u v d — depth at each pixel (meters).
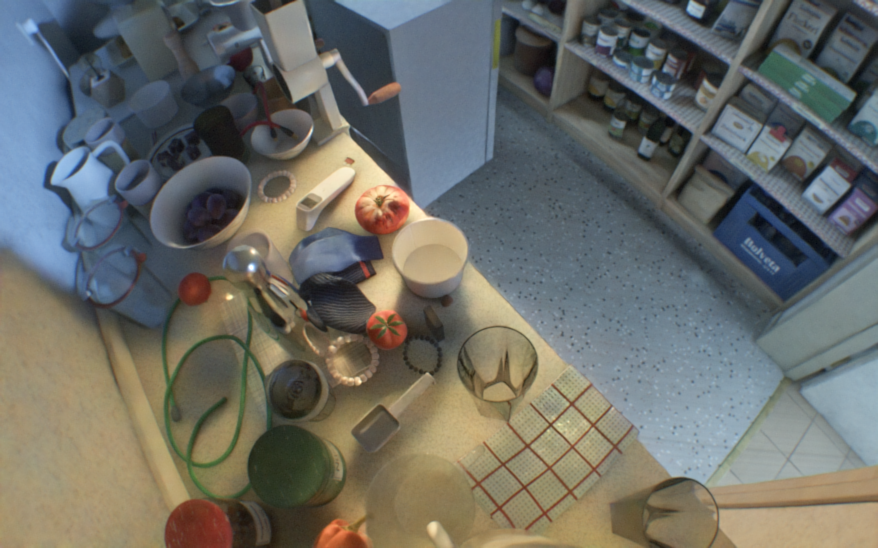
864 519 0.363
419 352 0.640
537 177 1.901
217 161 0.739
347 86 1.507
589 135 1.904
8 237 0.479
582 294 1.621
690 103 1.470
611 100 1.908
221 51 0.832
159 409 0.598
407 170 1.585
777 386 1.403
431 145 1.559
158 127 0.921
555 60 2.191
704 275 1.642
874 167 0.930
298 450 0.478
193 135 0.847
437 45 1.228
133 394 0.571
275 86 0.913
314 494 0.454
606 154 1.871
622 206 1.816
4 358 0.360
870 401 1.105
